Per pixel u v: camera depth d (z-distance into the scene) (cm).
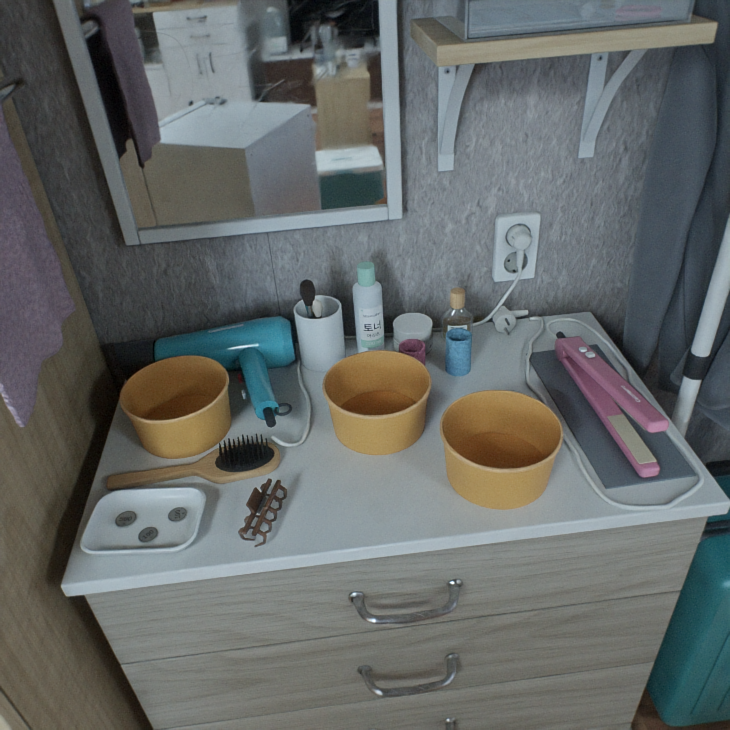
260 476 87.7
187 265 104.7
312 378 104.5
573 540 82.6
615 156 101.8
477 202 103.8
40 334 68.0
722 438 141.6
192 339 102.5
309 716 101.0
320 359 103.9
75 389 96.7
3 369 59.0
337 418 88.6
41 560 80.3
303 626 87.1
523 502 80.3
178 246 102.7
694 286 101.8
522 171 101.6
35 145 91.7
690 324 103.7
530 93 94.9
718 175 93.9
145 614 82.0
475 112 95.6
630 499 80.9
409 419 87.0
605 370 91.8
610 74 94.5
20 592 74.4
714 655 119.9
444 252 108.3
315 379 104.3
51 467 85.9
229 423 95.4
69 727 82.8
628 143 100.8
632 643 98.7
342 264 107.6
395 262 108.4
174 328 111.2
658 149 95.6
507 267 111.0
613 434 88.5
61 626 83.7
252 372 96.5
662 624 96.4
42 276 68.6
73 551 79.3
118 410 100.8
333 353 103.9
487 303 115.0
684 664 122.6
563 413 93.9
